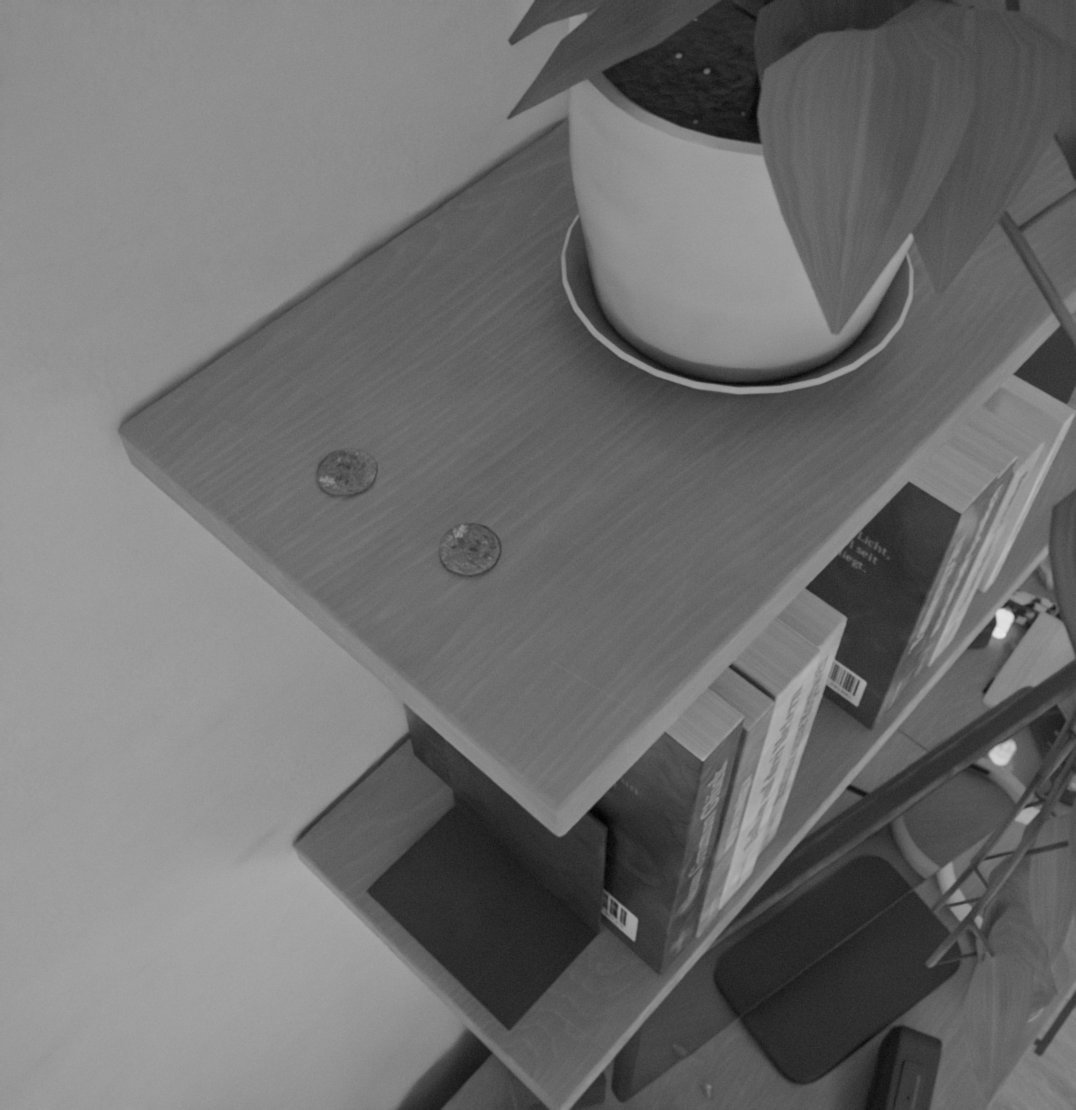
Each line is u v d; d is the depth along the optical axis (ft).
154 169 1.305
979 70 0.932
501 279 1.578
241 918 2.452
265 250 1.489
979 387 1.469
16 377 1.322
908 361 1.489
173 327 1.449
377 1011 3.400
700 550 1.337
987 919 1.632
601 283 1.430
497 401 1.462
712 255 1.254
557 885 2.279
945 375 1.475
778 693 1.684
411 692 1.266
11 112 1.151
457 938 2.288
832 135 0.917
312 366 1.498
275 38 1.327
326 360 1.503
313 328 1.534
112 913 2.078
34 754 1.694
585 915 2.271
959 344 1.503
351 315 1.546
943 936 4.284
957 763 3.230
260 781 2.202
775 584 1.311
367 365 1.498
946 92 0.891
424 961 2.272
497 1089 4.065
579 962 2.267
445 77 1.554
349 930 2.914
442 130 1.604
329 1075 3.400
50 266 1.276
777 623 1.746
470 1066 4.547
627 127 1.198
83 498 1.494
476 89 1.609
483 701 1.238
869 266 0.894
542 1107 3.864
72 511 1.493
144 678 1.783
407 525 1.362
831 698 2.549
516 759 1.202
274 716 2.113
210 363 1.527
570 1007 2.222
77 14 1.145
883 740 2.542
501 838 2.348
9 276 1.247
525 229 1.631
